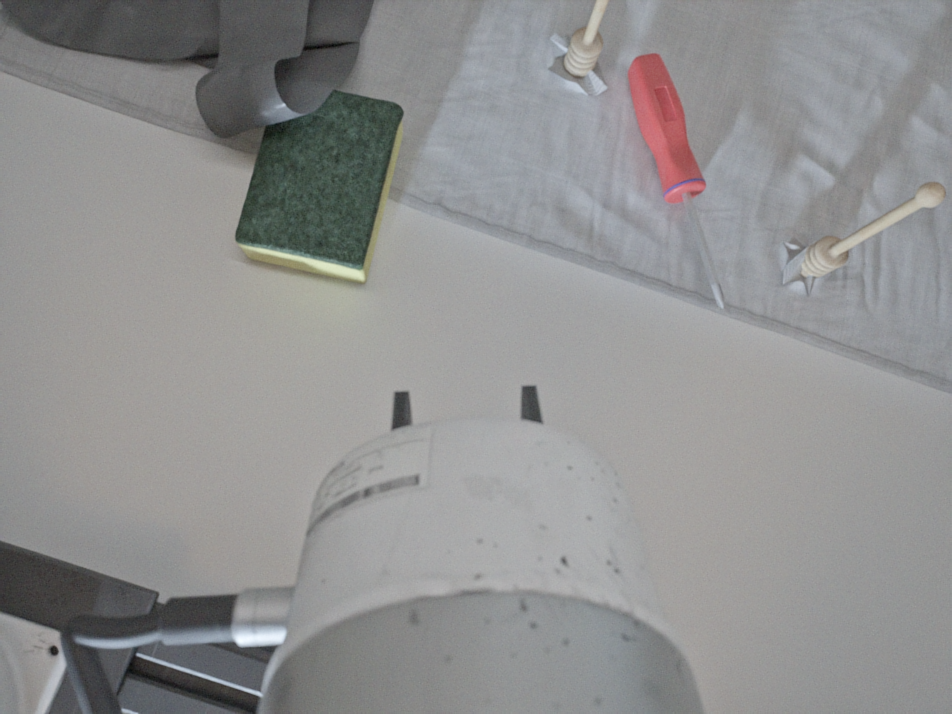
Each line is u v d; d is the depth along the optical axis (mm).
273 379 397
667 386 417
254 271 408
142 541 374
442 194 427
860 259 444
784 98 463
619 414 411
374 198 387
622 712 93
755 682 388
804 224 446
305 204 383
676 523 402
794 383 425
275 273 409
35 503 372
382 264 416
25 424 380
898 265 446
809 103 464
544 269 425
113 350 392
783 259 437
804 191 450
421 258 419
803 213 447
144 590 327
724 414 417
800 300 435
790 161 454
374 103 398
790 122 459
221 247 409
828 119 462
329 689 97
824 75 469
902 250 448
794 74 467
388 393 401
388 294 413
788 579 401
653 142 434
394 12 449
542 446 147
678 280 430
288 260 396
